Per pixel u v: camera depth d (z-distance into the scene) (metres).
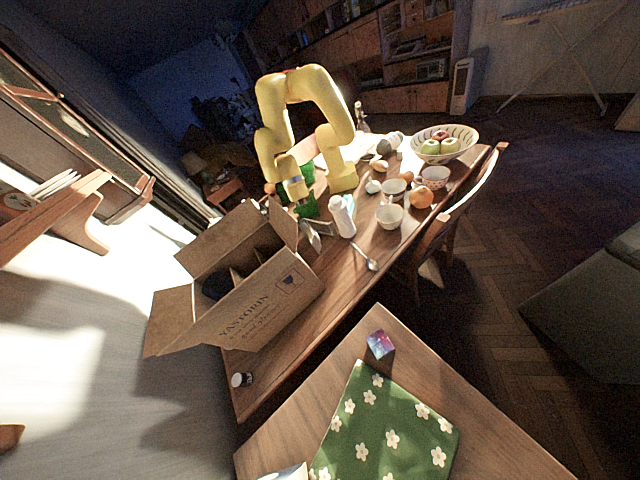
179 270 0.678
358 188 0.758
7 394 0.180
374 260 0.505
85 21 1.770
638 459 0.444
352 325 1.064
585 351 0.566
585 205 0.960
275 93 0.454
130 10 2.027
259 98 0.462
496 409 0.239
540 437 0.549
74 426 0.206
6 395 0.179
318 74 0.423
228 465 0.319
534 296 0.692
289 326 0.481
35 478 0.157
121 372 0.297
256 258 0.539
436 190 0.592
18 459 0.157
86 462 0.192
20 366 0.204
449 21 1.816
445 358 0.808
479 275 0.972
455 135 0.668
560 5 1.089
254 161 2.565
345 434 0.279
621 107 1.264
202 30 3.815
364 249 0.551
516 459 0.202
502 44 1.651
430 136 0.722
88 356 0.274
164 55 3.934
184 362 0.416
